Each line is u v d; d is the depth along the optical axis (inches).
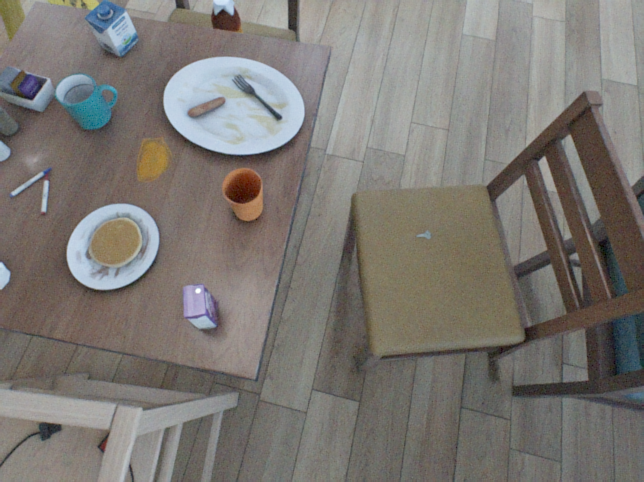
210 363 32.62
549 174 73.26
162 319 33.87
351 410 58.18
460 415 58.19
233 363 32.65
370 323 45.26
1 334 61.36
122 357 60.41
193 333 33.48
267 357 60.71
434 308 45.89
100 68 43.73
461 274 47.43
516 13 88.22
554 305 64.33
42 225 36.84
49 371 59.51
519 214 70.20
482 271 47.61
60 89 38.54
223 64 43.30
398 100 78.96
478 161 74.06
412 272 47.43
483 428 57.58
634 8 89.35
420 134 76.09
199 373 59.73
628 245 34.18
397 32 85.63
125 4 87.46
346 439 56.78
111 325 33.62
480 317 45.59
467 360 61.00
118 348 32.95
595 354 46.74
